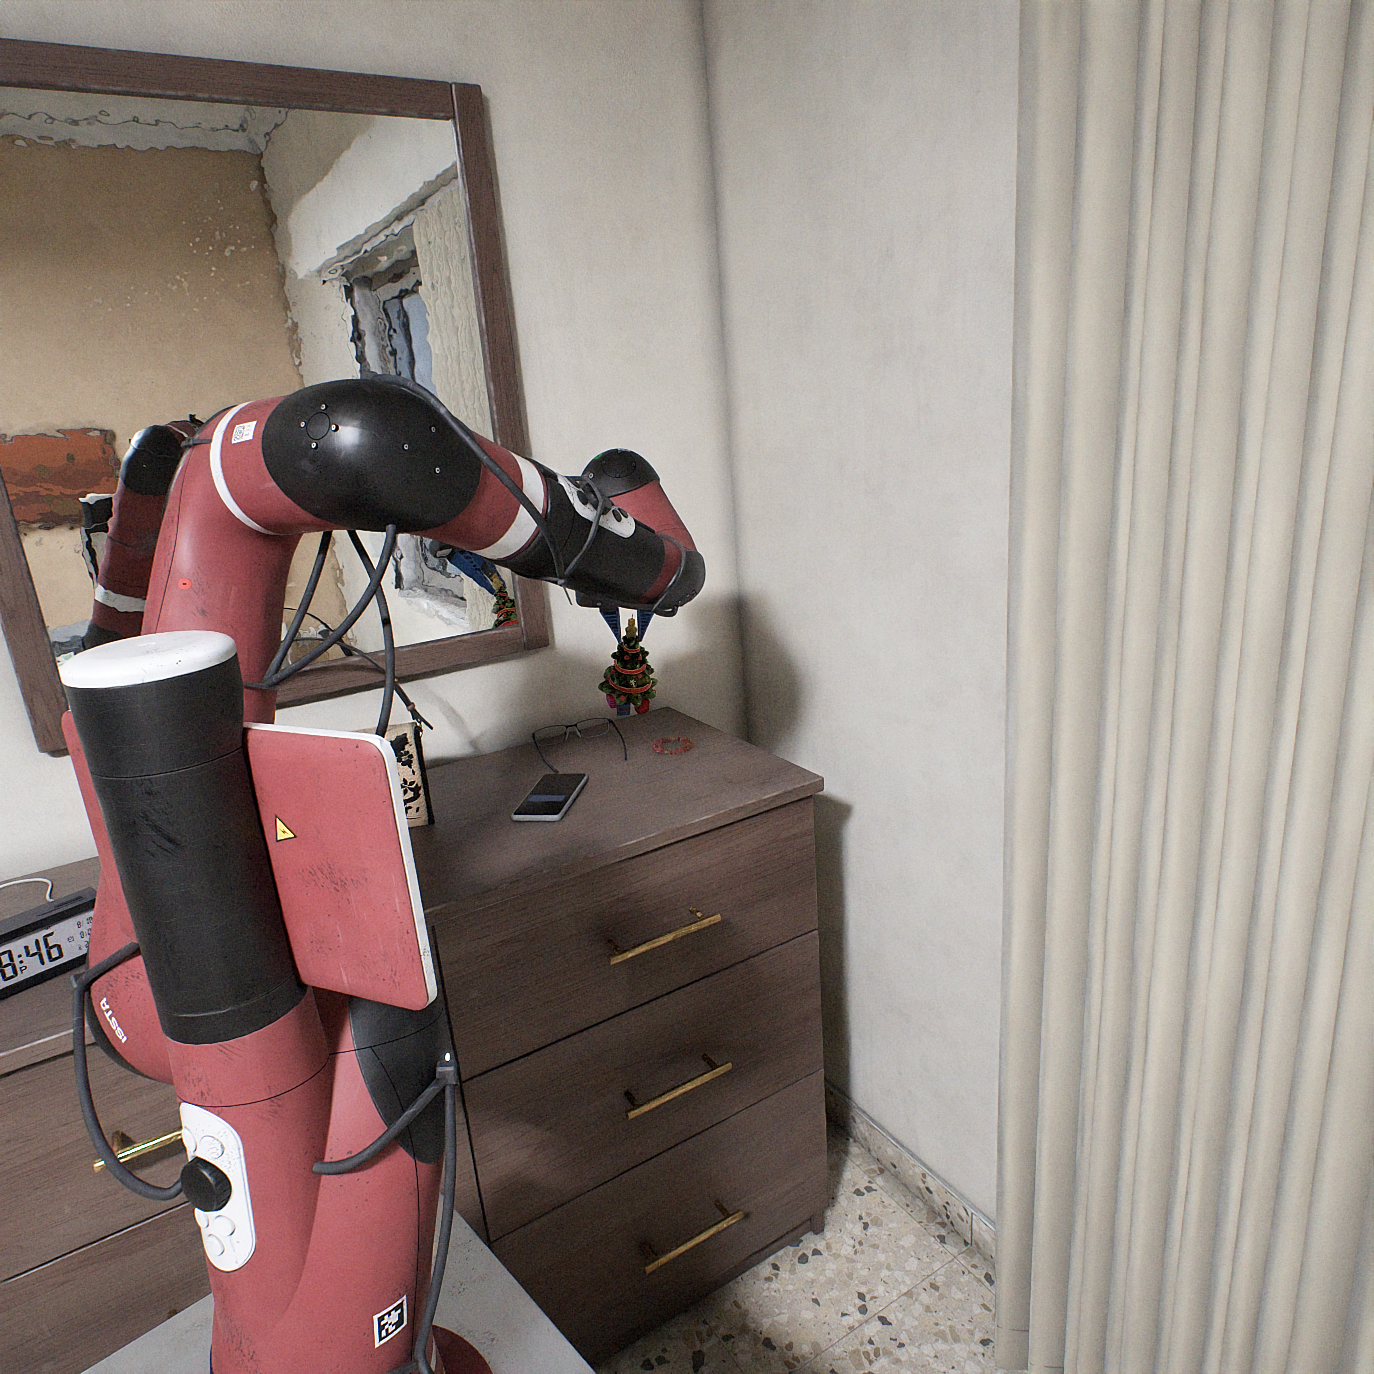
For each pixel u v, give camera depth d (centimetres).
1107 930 104.8
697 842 128.9
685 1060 136.3
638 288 155.1
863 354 137.1
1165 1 79.4
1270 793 86.5
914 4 116.6
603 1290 137.5
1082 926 109.7
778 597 168.1
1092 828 105.9
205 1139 53.8
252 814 51.7
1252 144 76.4
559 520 78.2
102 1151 59.0
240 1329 56.6
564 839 123.7
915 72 118.6
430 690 151.2
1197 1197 102.3
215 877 50.2
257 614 74.5
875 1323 147.7
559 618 160.3
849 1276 155.8
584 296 150.6
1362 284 71.4
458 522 71.1
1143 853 99.0
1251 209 77.7
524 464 76.1
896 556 140.4
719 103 152.3
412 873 50.6
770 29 138.8
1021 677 107.3
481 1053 118.0
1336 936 83.6
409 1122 58.9
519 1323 77.5
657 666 172.7
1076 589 98.6
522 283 145.0
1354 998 83.5
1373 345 72.0
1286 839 85.4
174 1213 102.0
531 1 137.0
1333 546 76.8
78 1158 95.6
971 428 123.4
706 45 151.9
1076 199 90.2
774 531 164.8
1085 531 96.7
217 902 50.5
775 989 142.8
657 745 152.7
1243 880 90.8
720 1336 147.6
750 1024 141.6
